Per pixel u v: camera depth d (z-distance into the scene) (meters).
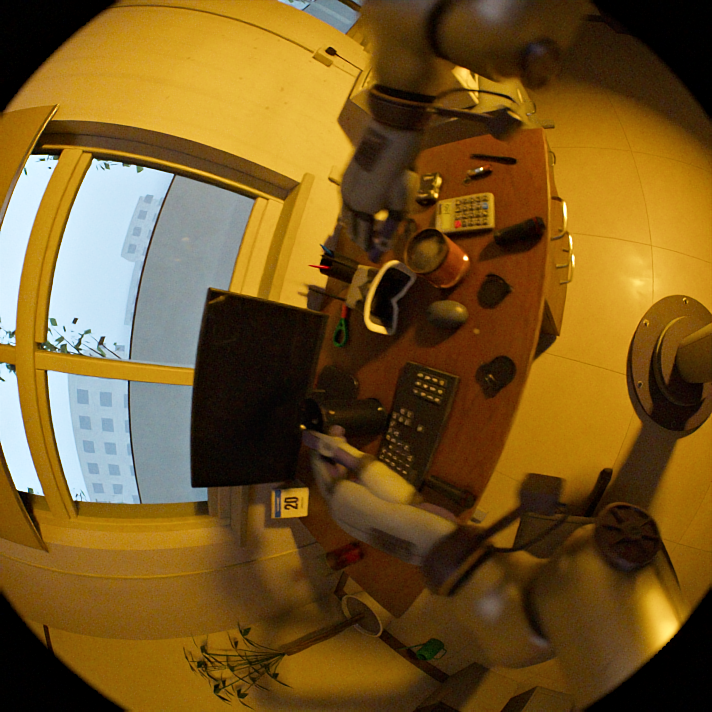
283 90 0.570
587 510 0.605
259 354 0.591
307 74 0.585
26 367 0.342
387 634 1.180
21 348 0.322
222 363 0.542
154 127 0.386
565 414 0.838
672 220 0.400
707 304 0.309
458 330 0.514
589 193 0.734
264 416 0.632
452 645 0.836
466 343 0.498
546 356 0.935
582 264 0.811
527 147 0.380
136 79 0.246
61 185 0.294
